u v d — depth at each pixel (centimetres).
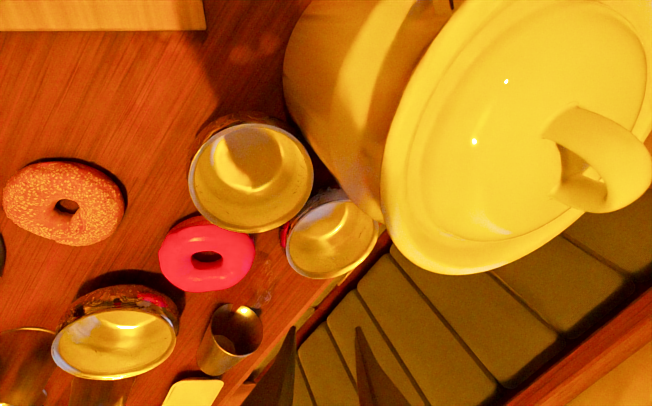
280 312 46.4
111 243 32.3
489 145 12.3
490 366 58.9
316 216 39.0
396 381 70.0
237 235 33.0
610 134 11.1
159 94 26.7
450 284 69.0
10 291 31.5
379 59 14.3
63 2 20.7
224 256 33.7
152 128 27.9
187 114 28.2
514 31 11.6
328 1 21.4
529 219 15.8
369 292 83.8
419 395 66.3
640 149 10.9
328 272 37.4
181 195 32.0
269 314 45.8
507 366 57.2
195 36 25.4
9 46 22.2
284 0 26.1
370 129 14.8
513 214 15.1
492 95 11.6
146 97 26.5
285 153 32.8
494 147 12.4
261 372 103.2
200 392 49.2
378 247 89.7
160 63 25.6
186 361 45.3
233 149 31.1
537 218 16.0
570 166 14.4
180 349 43.7
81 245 29.7
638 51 12.4
